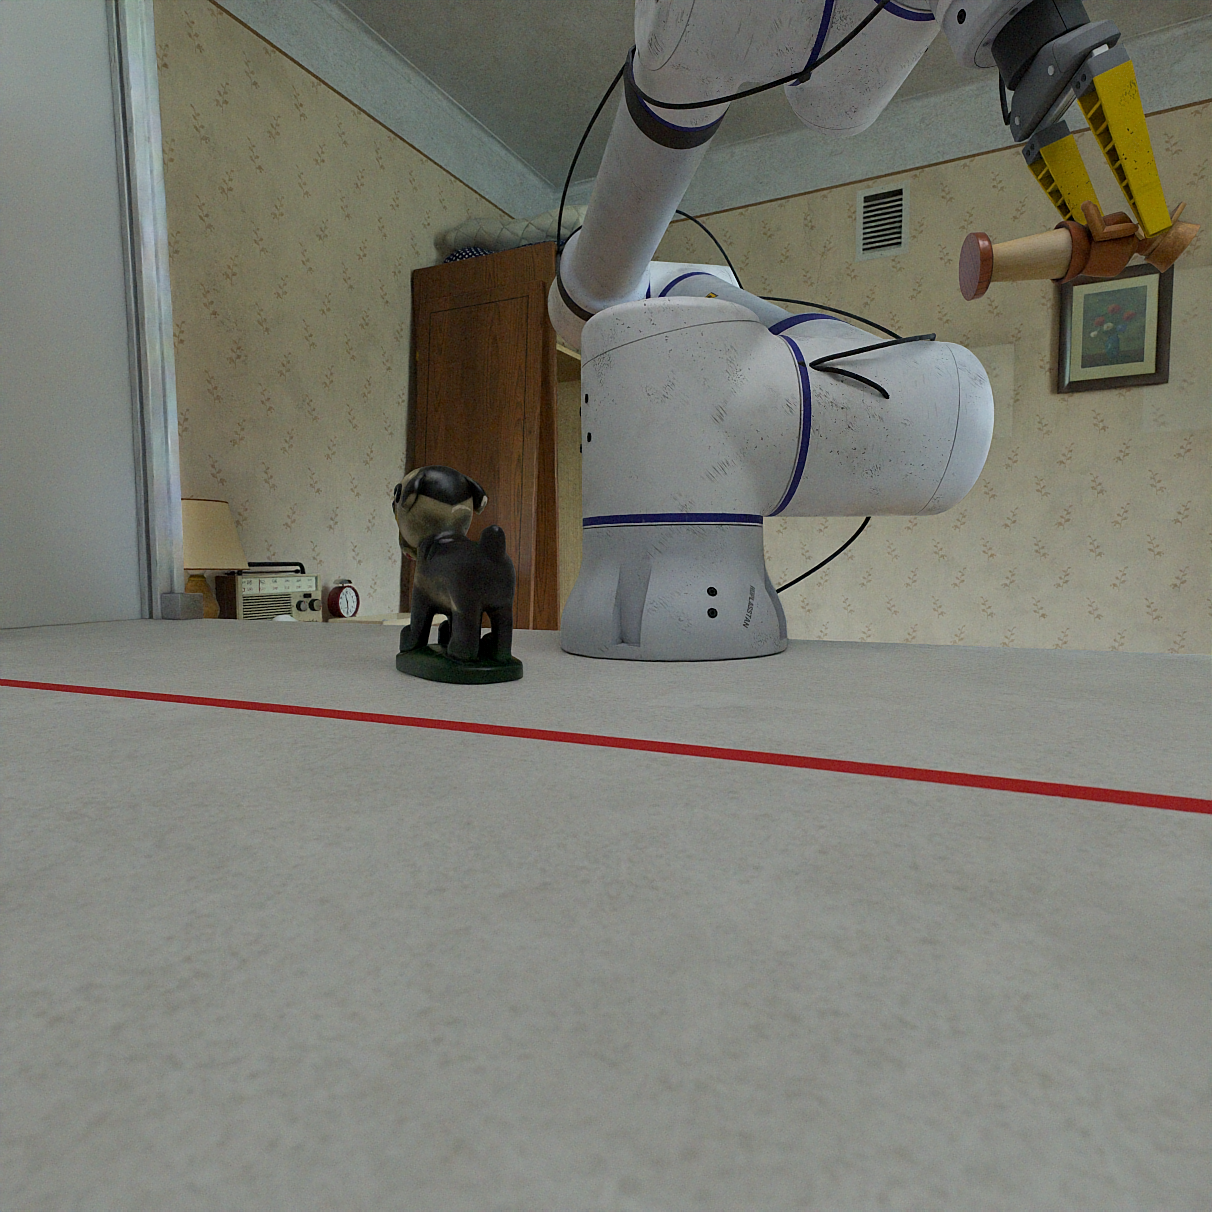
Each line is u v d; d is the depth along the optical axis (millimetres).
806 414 637
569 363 2699
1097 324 2665
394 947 165
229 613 1939
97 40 1089
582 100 2852
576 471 2978
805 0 633
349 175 2443
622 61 2638
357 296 2474
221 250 2047
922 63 2683
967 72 2739
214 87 2032
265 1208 100
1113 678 512
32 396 1015
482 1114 116
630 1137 111
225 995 148
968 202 2831
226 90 2063
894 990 147
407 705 437
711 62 662
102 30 1095
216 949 166
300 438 2277
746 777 287
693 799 262
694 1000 144
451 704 438
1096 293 2662
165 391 1130
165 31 1919
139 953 165
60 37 1048
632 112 760
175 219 1936
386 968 156
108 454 1098
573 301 1107
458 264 2594
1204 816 245
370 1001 145
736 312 629
